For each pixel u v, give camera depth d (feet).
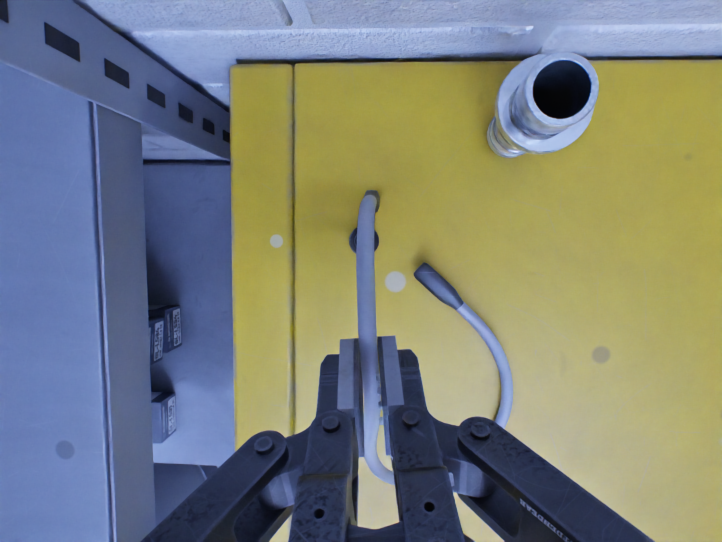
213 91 1.128
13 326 0.763
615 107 0.840
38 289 0.753
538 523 0.363
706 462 0.899
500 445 0.405
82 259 0.742
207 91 1.129
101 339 0.761
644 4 0.671
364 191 0.887
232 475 0.400
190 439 2.314
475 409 0.919
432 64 0.854
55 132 0.723
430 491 0.354
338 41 0.822
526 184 0.865
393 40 0.813
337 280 0.910
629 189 0.854
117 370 0.793
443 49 0.849
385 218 0.890
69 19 0.647
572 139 0.652
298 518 0.344
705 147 0.837
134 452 0.852
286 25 0.758
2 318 0.763
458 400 0.920
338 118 0.876
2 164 0.734
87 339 0.757
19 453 0.788
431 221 0.885
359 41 0.820
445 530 0.327
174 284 2.231
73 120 0.719
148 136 1.699
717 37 0.776
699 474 0.903
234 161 0.899
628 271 0.870
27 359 0.768
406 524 0.333
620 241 0.865
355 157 0.881
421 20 0.733
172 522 0.367
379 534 0.352
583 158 0.853
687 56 0.858
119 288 0.793
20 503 0.799
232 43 0.839
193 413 2.297
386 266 0.900
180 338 2.243
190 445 2.317
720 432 0.891
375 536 0.349
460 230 0.883
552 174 0.860
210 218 2.183
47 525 0.800
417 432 0.424
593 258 0.872
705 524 0.913
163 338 2.110
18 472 0.792
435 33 0.787
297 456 0.432
